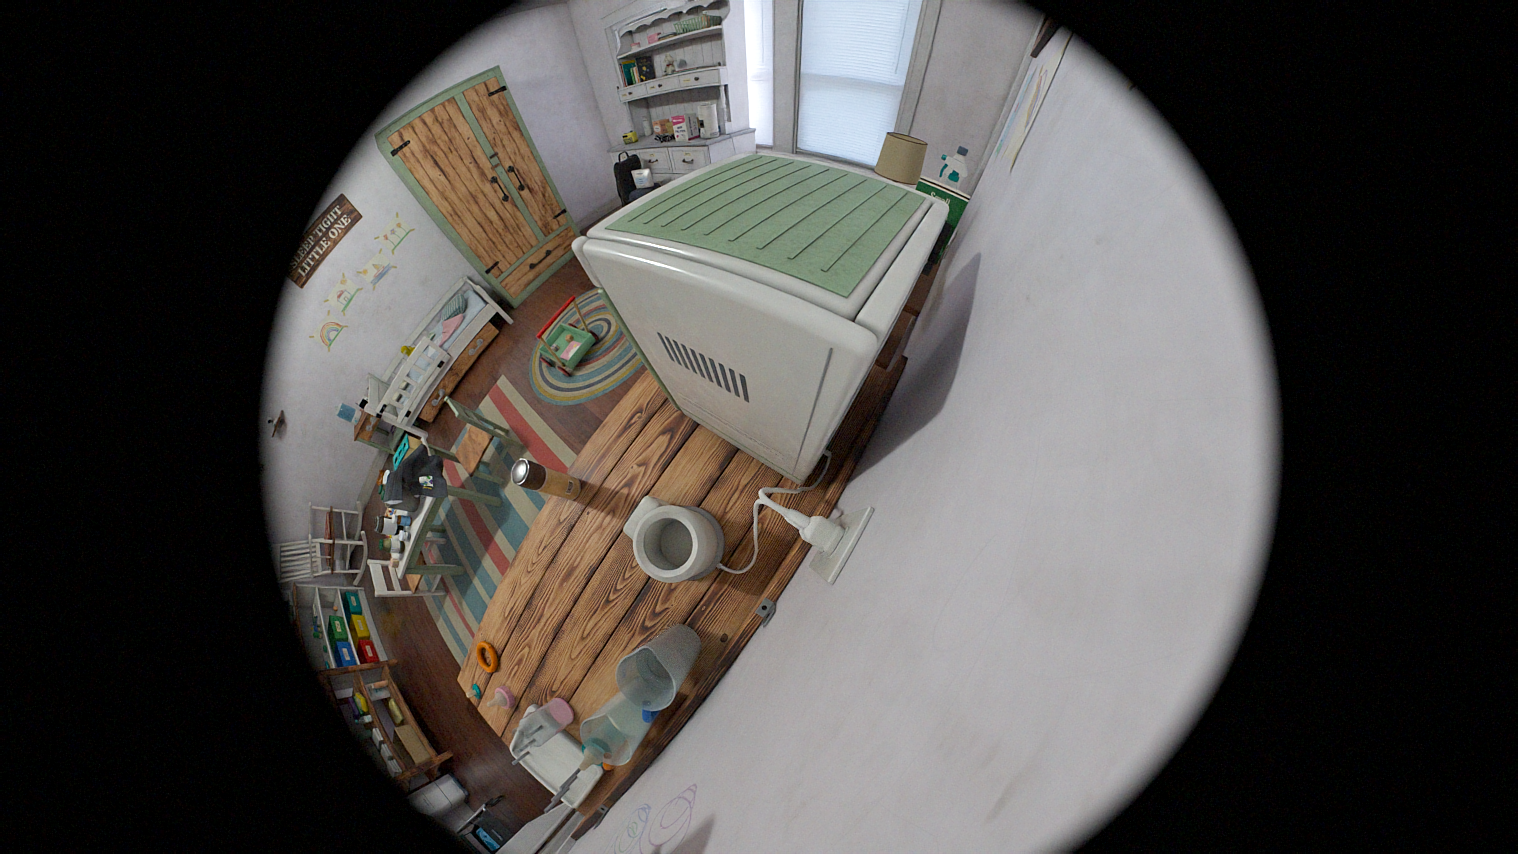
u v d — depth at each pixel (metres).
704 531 0.365
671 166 1.440
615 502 0.480
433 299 1.343
